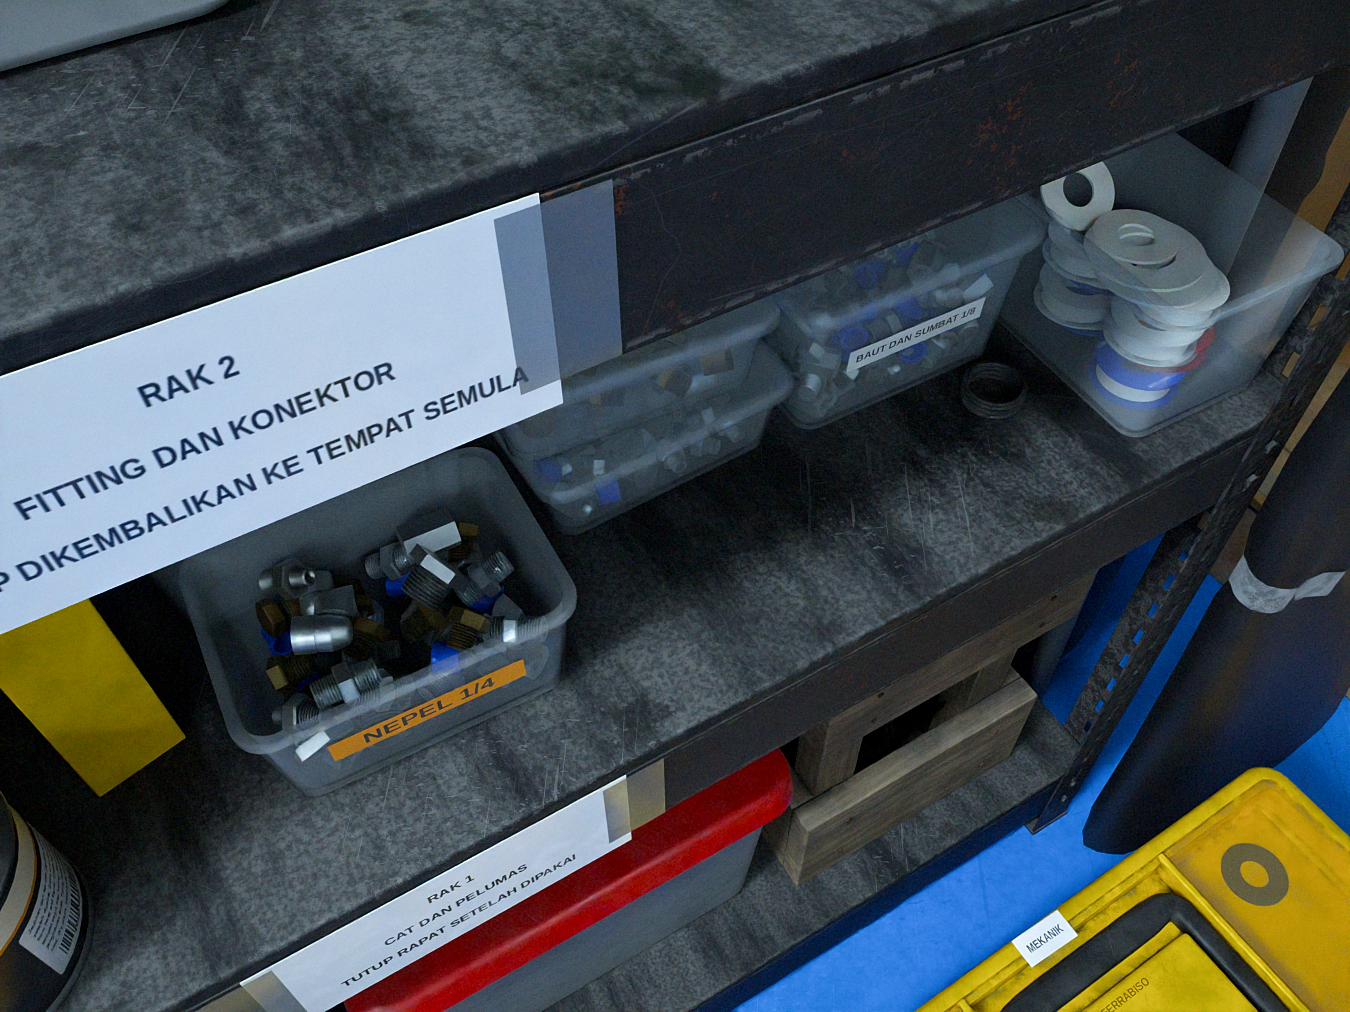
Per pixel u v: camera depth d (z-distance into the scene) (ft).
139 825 1.721
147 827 1.719
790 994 3.418
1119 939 2.766
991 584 2.078
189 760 1.789
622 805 1.878
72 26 0.996
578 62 1.013
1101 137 1.315
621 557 2.039
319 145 0.932
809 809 2.972
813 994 3.417
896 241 1.247
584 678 1.881
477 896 1.824
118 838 1.708
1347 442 2.081
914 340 2.157
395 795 1.750
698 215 1.064
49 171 0.911
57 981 1.539
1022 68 1.162
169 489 0.955
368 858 1.687
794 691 1.939
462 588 1.742
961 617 2.111
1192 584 2.735
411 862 1.682
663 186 1.017
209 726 1.827
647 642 1.925
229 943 1.608
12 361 0.810
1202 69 1.328
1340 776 3.861
